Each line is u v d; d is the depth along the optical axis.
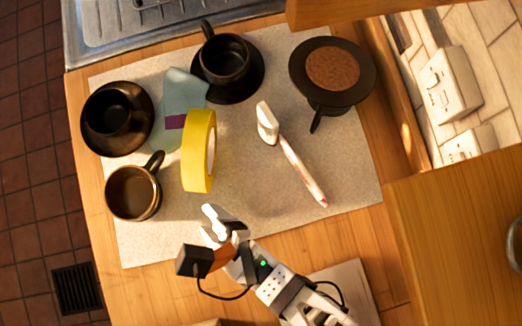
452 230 0.292
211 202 0.749
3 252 1.601
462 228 0.292
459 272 0.286
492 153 0.302
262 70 0.783
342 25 0.813
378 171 0.765
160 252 0.734
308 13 0.316
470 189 0.297
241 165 0.756
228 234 0.593
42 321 1.557
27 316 1.558
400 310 0.723
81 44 0.805
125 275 0.729
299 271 0.734
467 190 0.296
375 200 0.753
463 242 0.290
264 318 0.720
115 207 0.719
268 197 0.752
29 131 1.691
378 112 0.783
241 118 0.772
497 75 0.450
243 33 0.803
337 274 0.721
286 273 0.527
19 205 1.637
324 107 0.727
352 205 0.751
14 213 1.631
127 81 0.762
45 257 1.603
